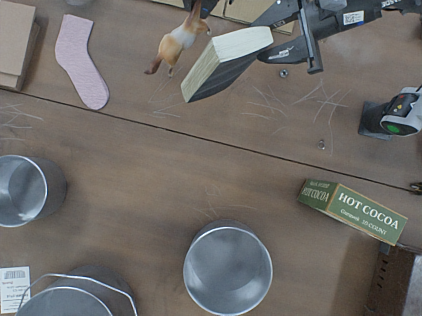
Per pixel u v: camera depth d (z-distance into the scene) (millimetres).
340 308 765
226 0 790
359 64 788
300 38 447
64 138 781
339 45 789
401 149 780
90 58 786
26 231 772
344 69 787
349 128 782
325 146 780
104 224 773
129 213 774
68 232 772
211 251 767
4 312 763
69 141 780
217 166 778
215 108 783
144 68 787
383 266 731
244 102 784
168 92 785
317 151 780
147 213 774
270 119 782
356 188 776
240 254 766
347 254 770
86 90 778
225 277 764
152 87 785
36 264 769
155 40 790
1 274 767
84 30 784
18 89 775
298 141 780
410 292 634
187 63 788
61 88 785
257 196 775
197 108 783
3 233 772
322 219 773
